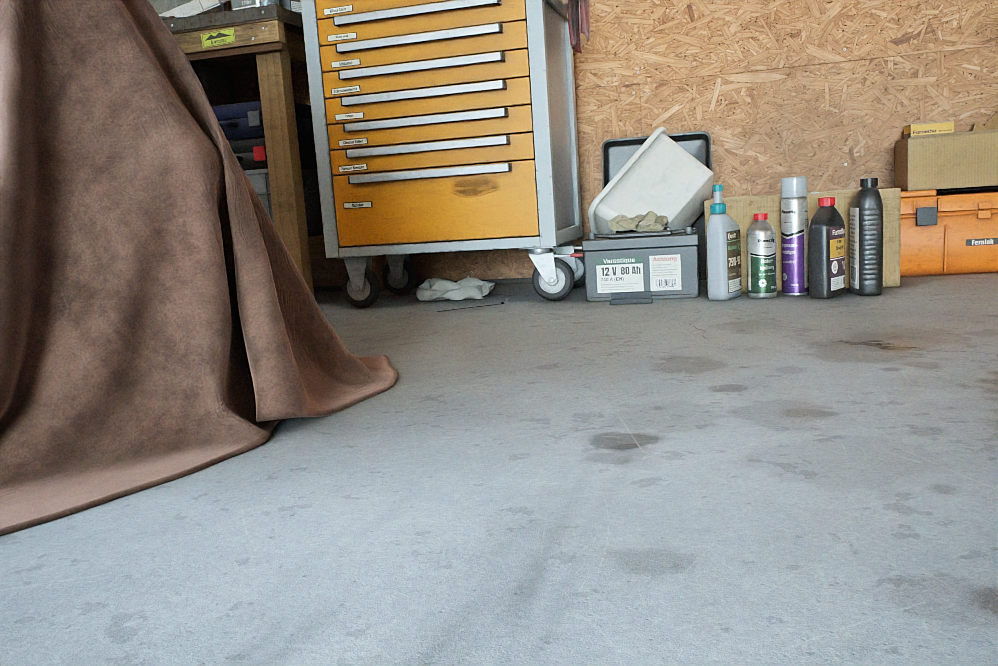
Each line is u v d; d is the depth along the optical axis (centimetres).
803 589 61.2
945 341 146.1
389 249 246.1
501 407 121.4
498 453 99.4
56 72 104.5
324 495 88.9
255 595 66.5
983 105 252.3
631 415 112.1
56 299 105.2
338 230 249.5
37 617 65.3
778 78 266.1
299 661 56.2
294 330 132.0
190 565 73.2
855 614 57.2
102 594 68.6
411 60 235.0
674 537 71.9
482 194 236.0
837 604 58.7
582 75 282.0
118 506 90.0
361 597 64.8
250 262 115.7
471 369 150.6
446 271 306.4
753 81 268.2
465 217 238.4
